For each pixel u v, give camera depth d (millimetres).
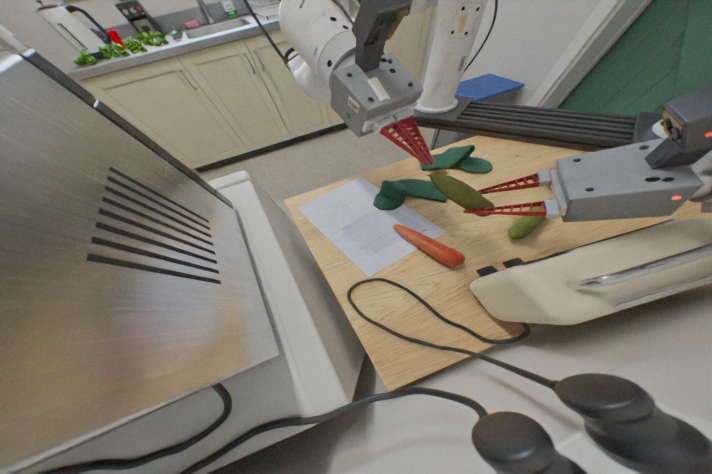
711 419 116
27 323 79
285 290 288
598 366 196
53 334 84
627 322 253
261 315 242
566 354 237
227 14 1333
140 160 204
